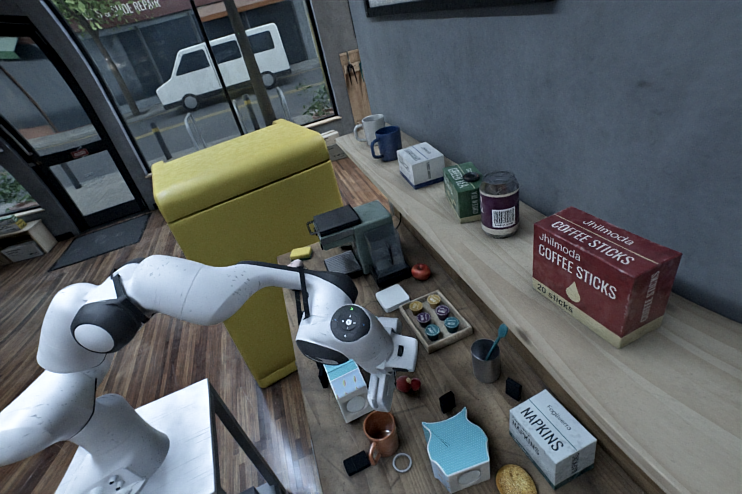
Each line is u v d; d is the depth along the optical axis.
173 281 0.669
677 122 0.447
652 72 0.454
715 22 0.408
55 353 0.740
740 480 0.366
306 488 1.717
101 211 5.115
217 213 1.743
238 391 2.281
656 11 0.439
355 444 0.933
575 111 0.581
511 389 0.925
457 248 0.715
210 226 1.750
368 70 1.513
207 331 2.813
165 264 0.684
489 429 0.889
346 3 4.737
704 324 0.476
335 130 5.430
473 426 0.825
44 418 0.772
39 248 4.761
